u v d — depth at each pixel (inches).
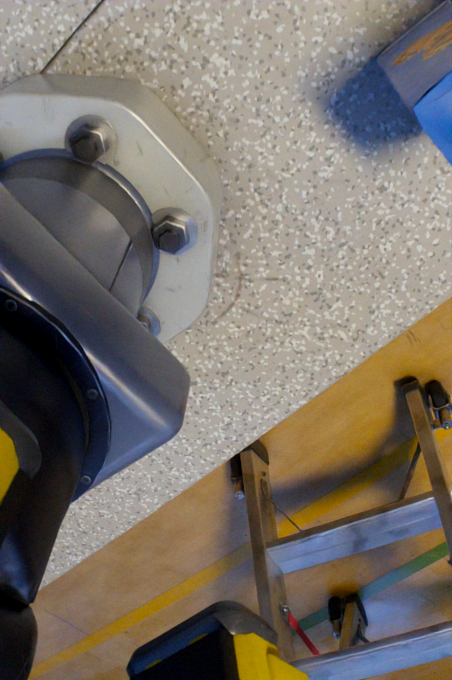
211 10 13.37
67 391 9.00
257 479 61.13
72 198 11.90
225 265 16.39
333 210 15.43
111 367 9.32
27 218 9.40
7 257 8.66
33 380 8.40
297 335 17.23
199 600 79.21
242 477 63.84
